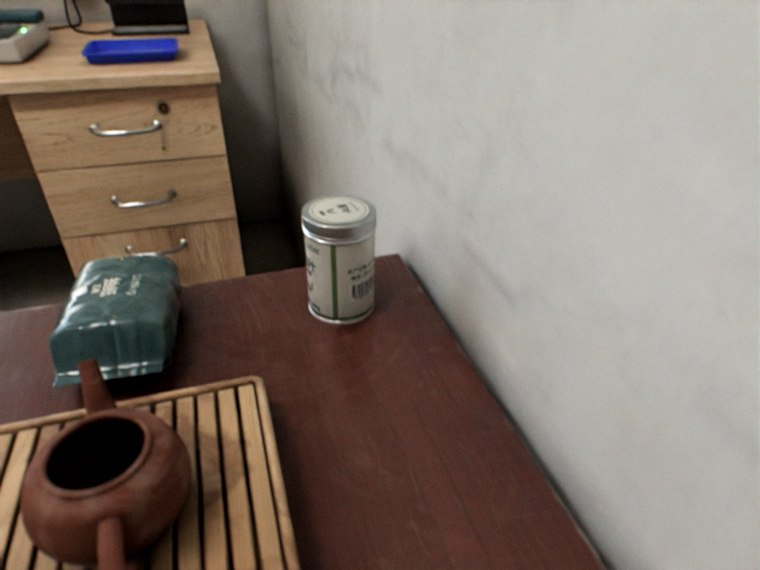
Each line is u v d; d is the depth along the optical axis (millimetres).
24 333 598
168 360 533
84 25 1565
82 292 543
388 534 412
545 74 390
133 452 397
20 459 412
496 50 448
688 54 274
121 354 510
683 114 282
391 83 709
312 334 606
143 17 1507
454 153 558
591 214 365
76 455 379
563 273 407
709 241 279
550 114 391
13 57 1151
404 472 458
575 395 418
